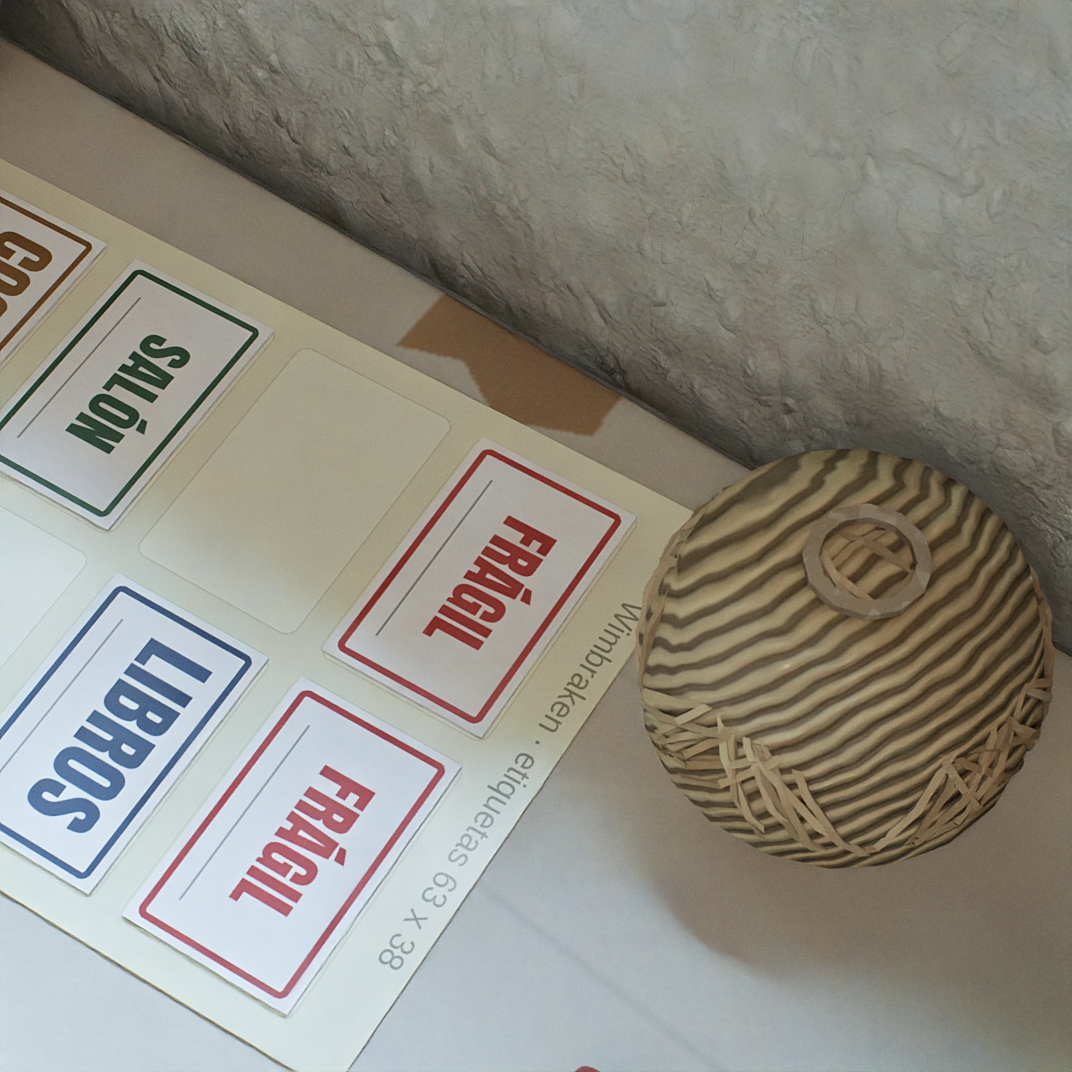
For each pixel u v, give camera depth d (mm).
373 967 473
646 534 527
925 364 518
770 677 441
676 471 537
